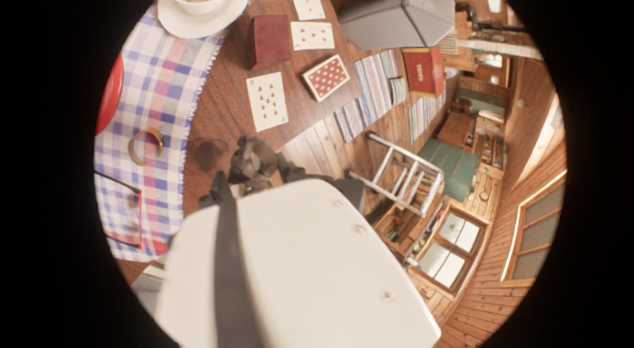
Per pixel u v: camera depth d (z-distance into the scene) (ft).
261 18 0.454
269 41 0.527
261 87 0.737
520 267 1.664
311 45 0.800
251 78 0.685
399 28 2.265
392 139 6.190
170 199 0.557
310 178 0.387
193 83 0.499
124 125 0.291
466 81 11.424
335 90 1.024
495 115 8.454
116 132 0.264
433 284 4.218
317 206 0.224
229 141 0.729
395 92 5.014
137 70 0.262
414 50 4.409
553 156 1.800
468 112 10.121
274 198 0.250
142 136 0.382
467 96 10.790
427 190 6.411
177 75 0.425
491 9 6.549
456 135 8.066
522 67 4.226
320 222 0.192
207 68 0.516
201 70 0.501
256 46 0.505
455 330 2.005
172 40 0.329
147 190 0.446
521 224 2.607
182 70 0.433
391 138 6.119
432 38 2.053
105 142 0.223
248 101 0.724
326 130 4.120
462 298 3.084
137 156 0.379
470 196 6.135
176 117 0.496
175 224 0.593
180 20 0.290
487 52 7.380
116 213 0.293
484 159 6.871
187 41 0.384
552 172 1.724
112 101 0.201
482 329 1.265
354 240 0.164
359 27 2.751
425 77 4.862
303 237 0.169
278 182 3.759
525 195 2.969
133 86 0.275
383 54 4.391
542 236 1.420
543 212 1.750
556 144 1.649
